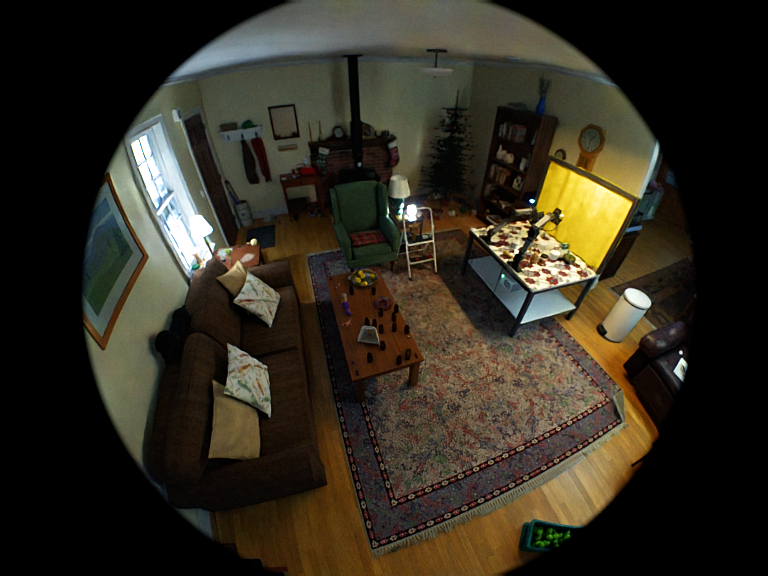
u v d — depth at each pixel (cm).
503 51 215.1
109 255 135.6
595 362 266.4
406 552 156.3
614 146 267.9
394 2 72.3
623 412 220.5
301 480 141.2
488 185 465.0
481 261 363.9
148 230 188.7
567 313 321.8
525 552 149.4
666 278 376.1
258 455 159.3
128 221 158.9
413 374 237.1
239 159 434.2
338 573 144.7
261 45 158.0
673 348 217.0
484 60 392.7
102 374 111.5
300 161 471.5
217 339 201.8
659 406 200.7
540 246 293.8
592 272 266.5
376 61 403.4
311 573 143.2
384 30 136.5
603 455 196.0
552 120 323.9
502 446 208.7
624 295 263.1
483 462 200.1
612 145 269.8
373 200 368.9
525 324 284.8
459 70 449.1
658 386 203.8
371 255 348.2
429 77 444.0
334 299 275.8
